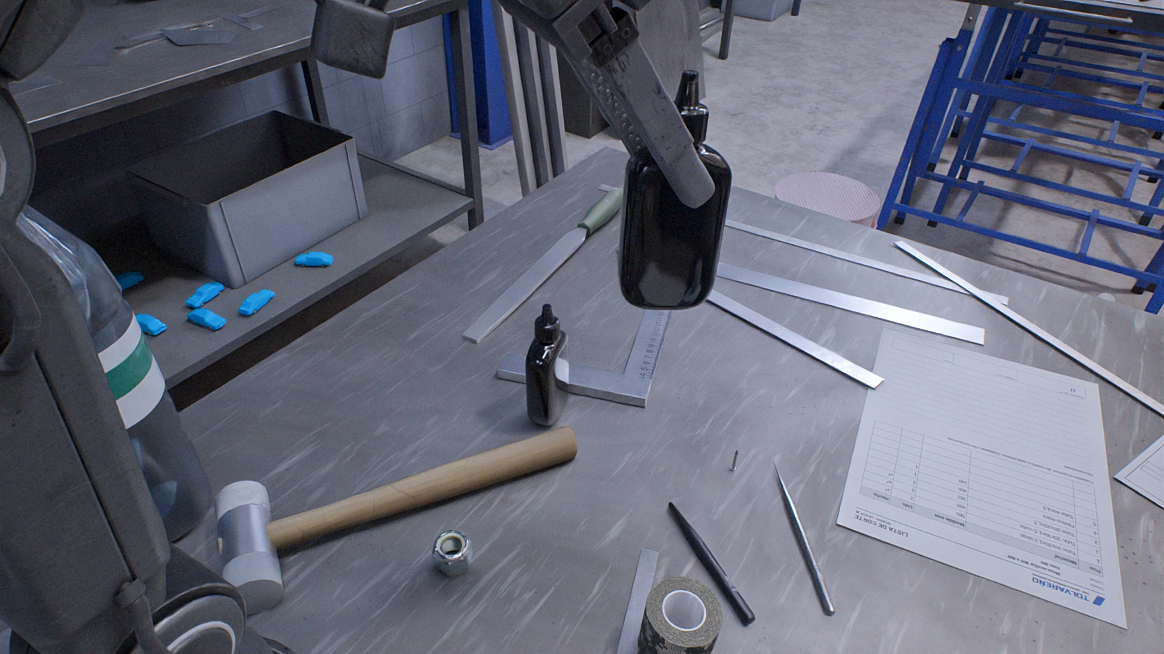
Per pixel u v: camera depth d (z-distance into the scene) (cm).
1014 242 227.5
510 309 84.2
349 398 73.9
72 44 160.8
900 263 94.0
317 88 265.1
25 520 23.3
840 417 72.6
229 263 196.9
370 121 300.6
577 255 94.7
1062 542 61.5
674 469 67.2
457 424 71.3
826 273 92.1
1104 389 76.1
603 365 78.2
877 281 90.8
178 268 209.7
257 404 73.2
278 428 70.7
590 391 74.0
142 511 27.0
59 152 212.4
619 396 73.3
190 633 30.8
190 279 205.6
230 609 32.9
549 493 64.9
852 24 477.0
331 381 75.8
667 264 40.2
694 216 38.8
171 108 233.4
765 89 388.5
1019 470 67.5
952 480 66.5
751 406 73.6
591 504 64.0
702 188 36.4
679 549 60.6
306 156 236.3
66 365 22.7
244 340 188.2
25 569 23.9
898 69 413.1
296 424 71.1
